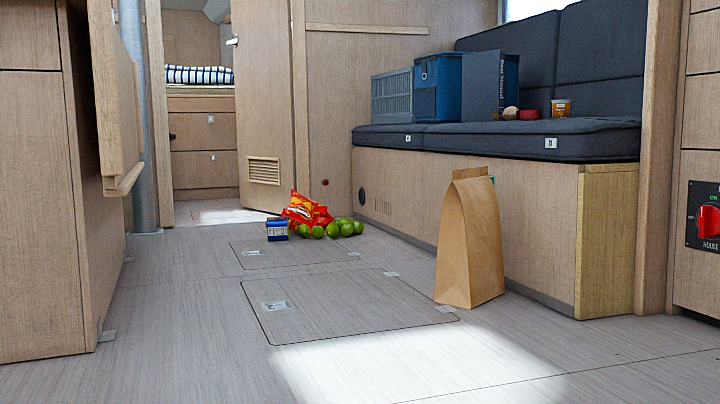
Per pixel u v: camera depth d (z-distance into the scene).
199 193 3.730
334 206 2.894
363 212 2.764
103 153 1.094
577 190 1.305
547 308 1.422
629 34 1.845
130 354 1.176
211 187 3.735
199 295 1.580
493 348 1.173
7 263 1.119
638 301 1.353
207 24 5.492
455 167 1.850
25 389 1.029
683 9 1.279
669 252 1.349
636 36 1.817
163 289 1.647
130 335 1.284
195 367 1.105
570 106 1.948
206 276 1.783
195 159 3.682
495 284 1.512
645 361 1.102
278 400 0.965
